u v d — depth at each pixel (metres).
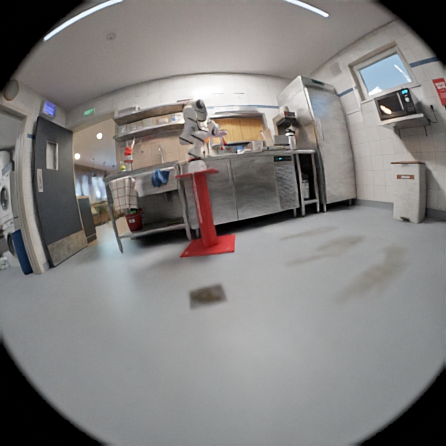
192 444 0.124
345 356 0.325
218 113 2.325
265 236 1.631
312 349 0.403
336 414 0.149
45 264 1.218
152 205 2.318
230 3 0.740
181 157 2.311
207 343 0.514
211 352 0.470
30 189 1.065
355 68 1.387
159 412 0.217
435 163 0.812
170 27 0.983
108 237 2.754
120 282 1.027
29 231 1.015
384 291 0.518
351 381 0.230
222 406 0.258
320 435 0.103
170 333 0.570
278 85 2.441
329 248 1.102
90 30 0.491
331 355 0.352
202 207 1.487
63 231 1.645
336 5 0.483
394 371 0.172
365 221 1.462
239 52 1.695
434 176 0.867
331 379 0.268
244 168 1.819
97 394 0.205
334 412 0.158
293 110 2.167
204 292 0.863
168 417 0.205
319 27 0.981
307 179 2.334
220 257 1.308
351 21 0.652
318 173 2.068
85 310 0.664
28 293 0.659
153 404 0.242
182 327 0.607
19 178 0.868
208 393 0.304
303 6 0.657
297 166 1.997
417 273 0.492
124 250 1.808
